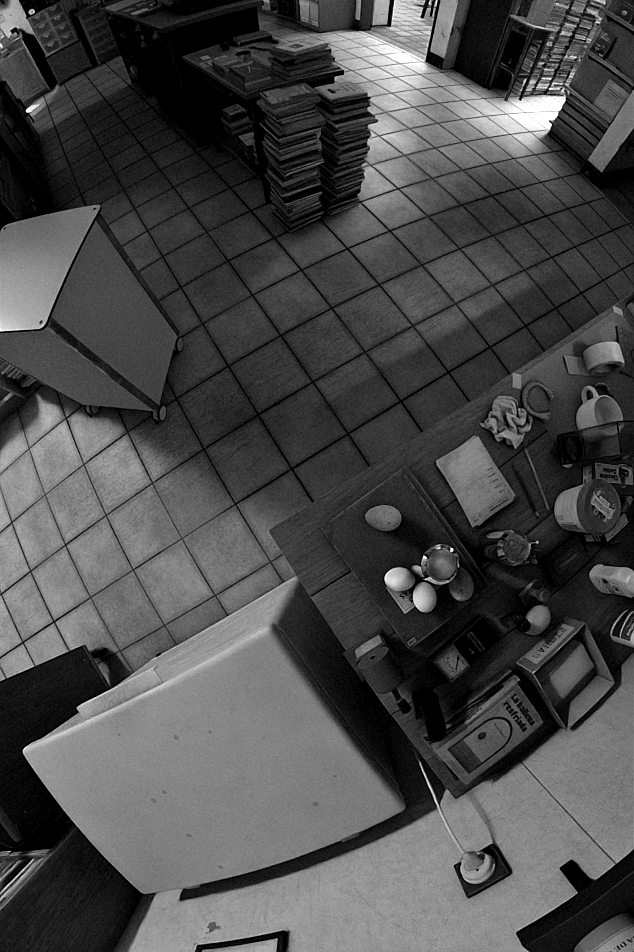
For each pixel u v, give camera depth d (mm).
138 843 546
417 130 1946
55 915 339
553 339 1681
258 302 1695
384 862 529
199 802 574
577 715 593
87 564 1503
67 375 1134
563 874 298
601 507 611
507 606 693
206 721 607
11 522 1527
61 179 1911
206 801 575
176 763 590
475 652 655
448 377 1639
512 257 1760
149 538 1525
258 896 533
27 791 615
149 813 564
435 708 578
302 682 623
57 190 1890
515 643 680
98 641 1449
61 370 1085
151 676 638
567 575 684
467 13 1524
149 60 1534
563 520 688
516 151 1942
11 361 1009
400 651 681
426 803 658
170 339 1511
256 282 1714
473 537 714
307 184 1473
